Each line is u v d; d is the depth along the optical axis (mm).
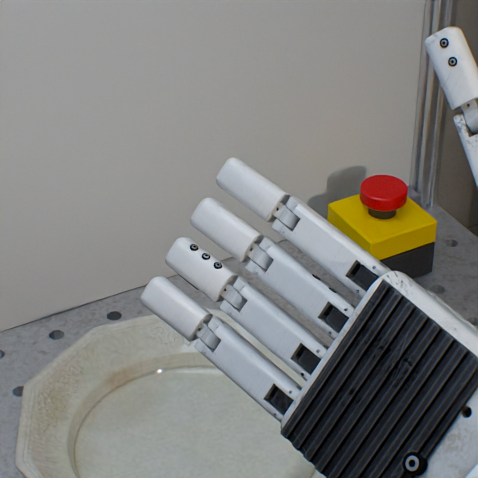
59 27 995
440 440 491
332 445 514
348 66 1154
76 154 1059
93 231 1106
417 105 1215
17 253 1079
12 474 978
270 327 551
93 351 1040
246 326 556
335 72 1150
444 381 491
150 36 1038
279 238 1216
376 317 516
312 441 521
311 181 1200
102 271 1132
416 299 514
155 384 1049
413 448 493
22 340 1102
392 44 1167
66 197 1075
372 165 1228
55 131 1038
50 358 1084
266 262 558
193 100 1090
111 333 1053
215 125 1114
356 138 1201
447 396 489
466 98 512
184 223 1150
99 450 989
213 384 1049
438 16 1150
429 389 494
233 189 562
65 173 1063
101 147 1068
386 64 1175
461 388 487
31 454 944
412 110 1218
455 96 514
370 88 1179
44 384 1004
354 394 513
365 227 1142
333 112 1172
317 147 1183
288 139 1162
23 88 1005
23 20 977
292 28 1103
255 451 989
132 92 1056
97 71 1030
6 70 990
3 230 1061
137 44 1036
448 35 513
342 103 1172
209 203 567
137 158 1091
